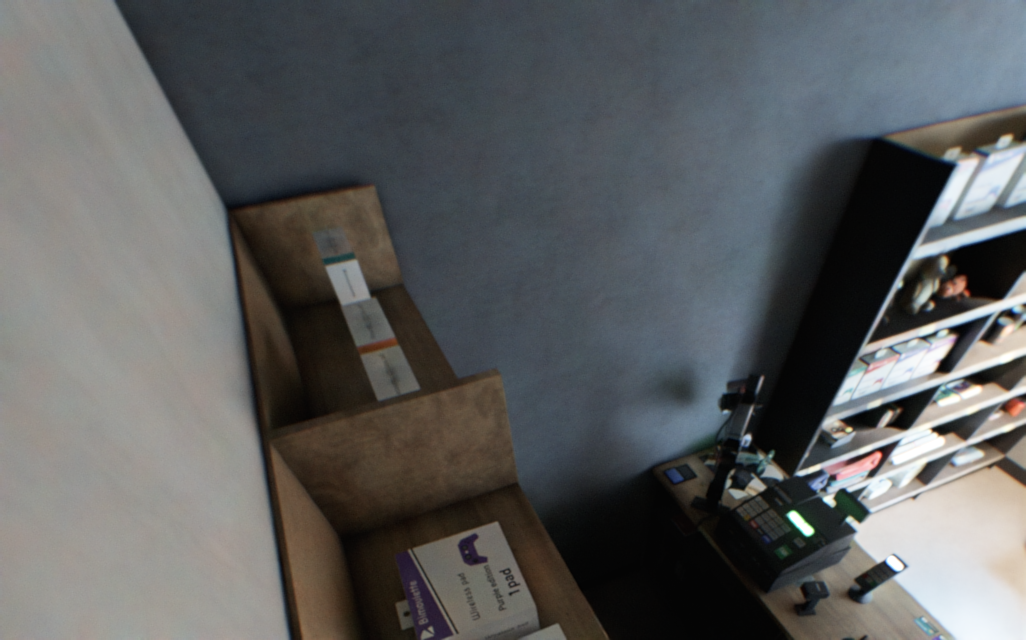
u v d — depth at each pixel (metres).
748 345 1.952
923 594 2.944
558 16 0.993
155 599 0.266
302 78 0.918
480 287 1.350
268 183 1.012
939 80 1.420
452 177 1.130
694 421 2.190
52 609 0.198
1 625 0.175
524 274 1.372
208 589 0.325
